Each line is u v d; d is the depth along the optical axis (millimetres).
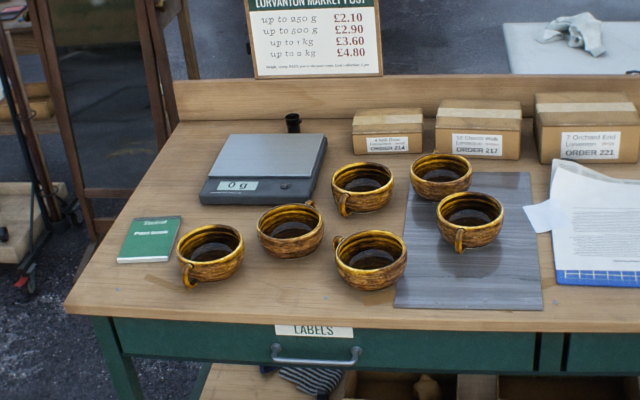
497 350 1397
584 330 1307
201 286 1485
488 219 1553
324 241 1571
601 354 1365
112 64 2626
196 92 2041
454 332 1390
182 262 1469
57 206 2994
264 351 1490
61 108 2723
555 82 1865
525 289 1383
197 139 1995
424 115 1970
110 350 1566
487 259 1467
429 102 1949
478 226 1458
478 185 1685
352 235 1477
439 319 1346
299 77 1978
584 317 1306
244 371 2104
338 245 1455
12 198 3253
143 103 2670
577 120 1685
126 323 1514
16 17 3289
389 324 1367
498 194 1648
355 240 1487
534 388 1938
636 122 1654
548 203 1590
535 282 1396
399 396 1969
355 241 1488
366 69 1937
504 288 1391
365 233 1483
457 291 1398
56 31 2607
